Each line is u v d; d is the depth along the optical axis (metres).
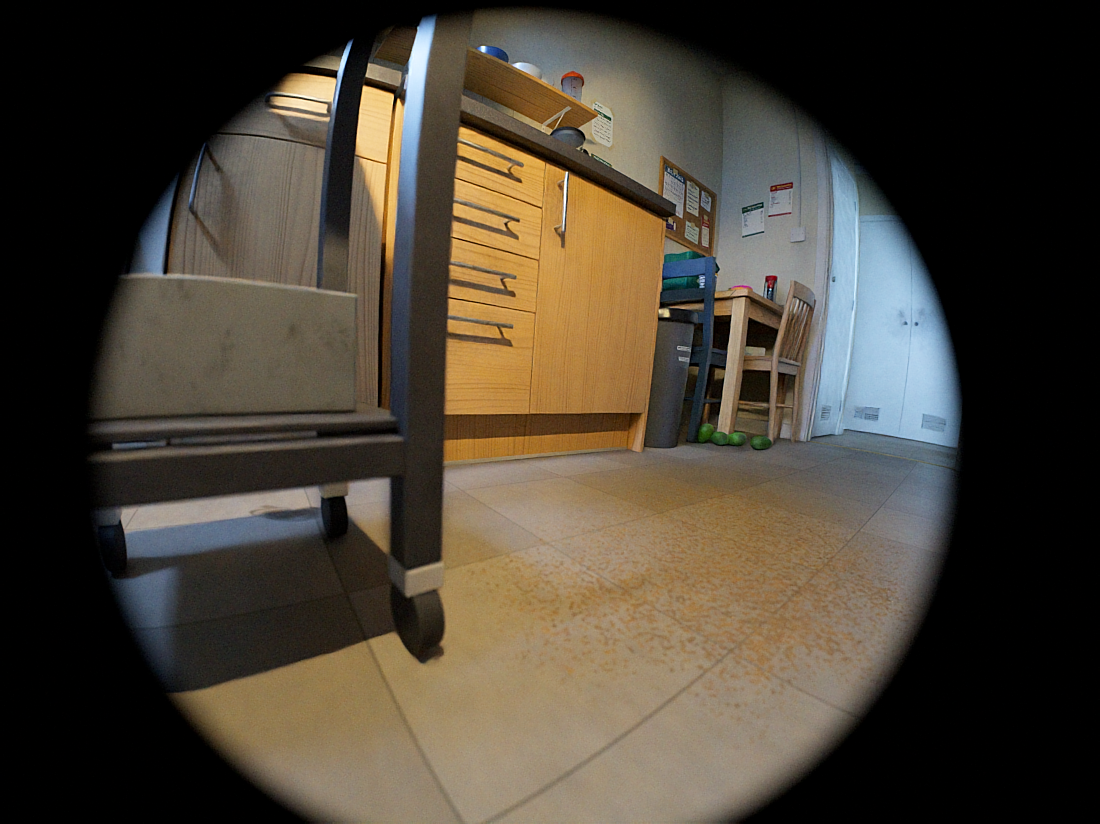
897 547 0.623
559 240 1.059
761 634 0.389
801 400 2.144
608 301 1.212
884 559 0.574
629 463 1.235
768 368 1.863
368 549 0.539
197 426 0.220
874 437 2.789
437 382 0.305
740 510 0.816
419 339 0.289
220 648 0.310
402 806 0.201
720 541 0.645
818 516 0.794
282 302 0.275
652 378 1.519
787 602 0.454
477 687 0.308
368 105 0.696
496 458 1.146
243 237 0.629
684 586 0.492
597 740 0.262
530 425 1.201
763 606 0.445
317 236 0.703
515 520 0.687
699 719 0.280
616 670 0.337
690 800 0.210
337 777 0.213
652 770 0.236
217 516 0.594
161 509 0.590
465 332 0.947
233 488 0.227
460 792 0.215
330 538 0.562
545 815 0.203
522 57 1.433
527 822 0.198
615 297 1.227
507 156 0.874
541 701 0.297
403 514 0.311
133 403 0.222
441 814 0.199
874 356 3.071
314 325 0.293
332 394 0.312
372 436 0.295
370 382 0.820
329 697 0.279
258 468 0.235
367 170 0.728
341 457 0.269
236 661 0.299
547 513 0.733
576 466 1.144
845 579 0.509
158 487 0.198
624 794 0.218
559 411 1.175
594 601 0.448
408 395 0.292
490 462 1.123
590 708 0.292
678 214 2.178
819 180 1.905
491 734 0.263
